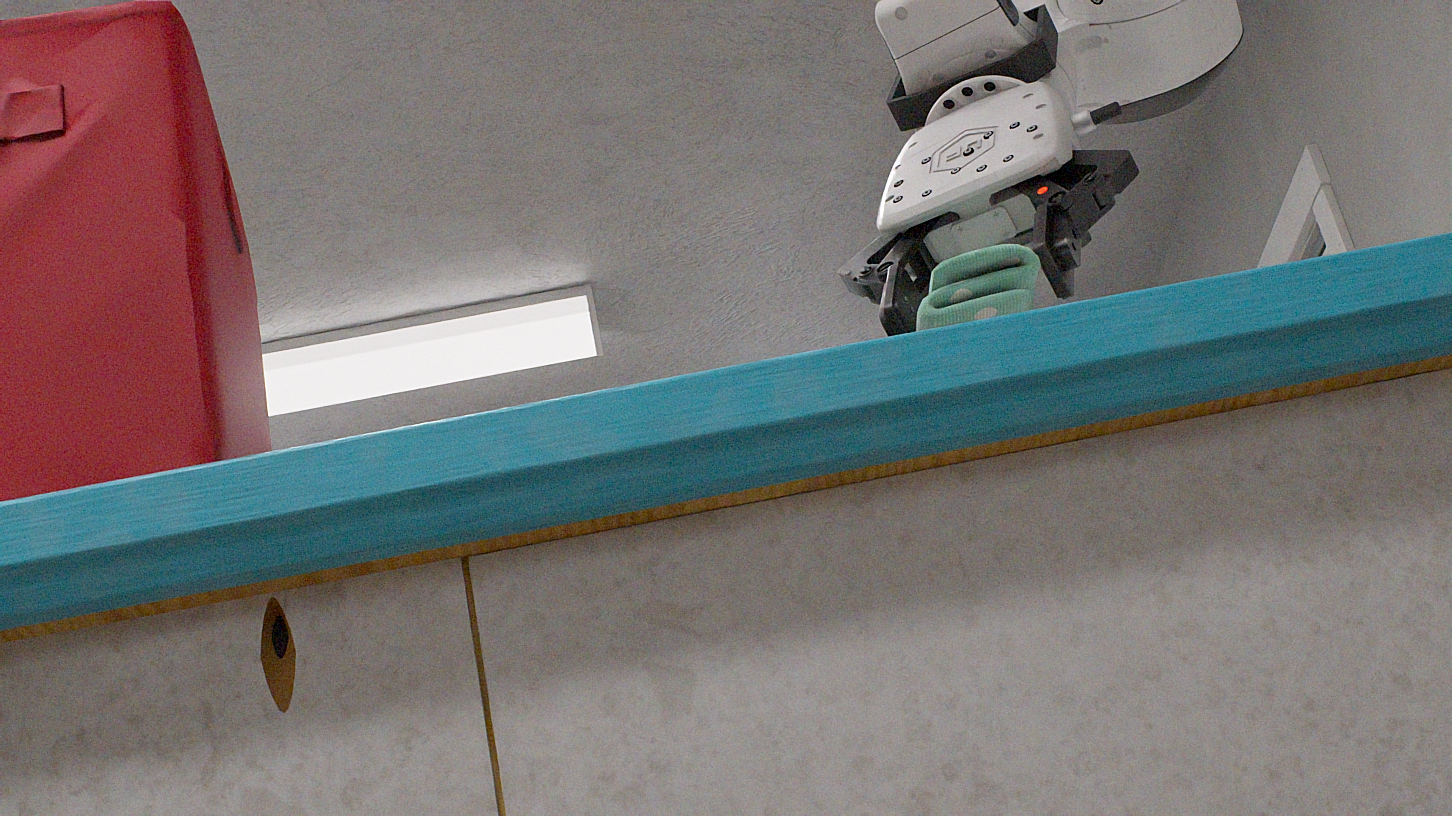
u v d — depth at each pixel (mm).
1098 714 690
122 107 893
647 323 3830
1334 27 2934
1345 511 722
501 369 3742
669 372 4022
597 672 700
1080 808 676
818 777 682
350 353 3603
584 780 683
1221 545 717
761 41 3119
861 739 688
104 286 853
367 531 698
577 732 690
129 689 699
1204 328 721
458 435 707
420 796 681
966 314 933
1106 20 1129
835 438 711
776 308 3878
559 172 3326
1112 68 1148
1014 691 694
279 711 695
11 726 694
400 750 688
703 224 3557
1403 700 691
